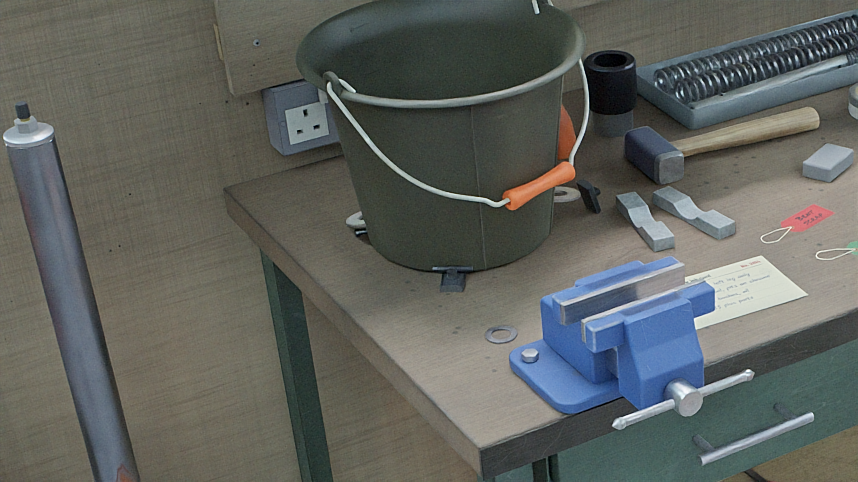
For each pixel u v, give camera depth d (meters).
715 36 2.610
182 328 2.356
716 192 2.239
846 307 2.013
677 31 2.567
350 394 2.559
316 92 2.244
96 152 2.173
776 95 2.425
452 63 2.177
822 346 2.007
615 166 2.299
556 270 2.086
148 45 2.144
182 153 2.236
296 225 2.181
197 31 2.169
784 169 2.287
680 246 2.129
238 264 2.356
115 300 2.283
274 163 2.313
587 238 2.147
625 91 2.329
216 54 2.197
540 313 2.009
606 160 2.313
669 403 1.773
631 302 1.826
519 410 1.855
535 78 2.146
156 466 2.438
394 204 2.028
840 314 2.003
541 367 1.894
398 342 1.964
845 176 2.270
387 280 2.072
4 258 2.174
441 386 1.892
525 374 1.887
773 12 2.647
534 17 2.119
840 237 2.142
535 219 2.091
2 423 2.279
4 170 2.121
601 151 2.334
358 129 1.928
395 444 2.649
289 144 2.259
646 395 1.781
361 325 1.993
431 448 2.691
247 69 2.187
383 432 2.626
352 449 2.609
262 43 2.182
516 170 2.019
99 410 1.758
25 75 2.080
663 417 1.948
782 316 1.999
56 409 2.312
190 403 2.419
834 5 2.706
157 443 2.421
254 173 2.304
